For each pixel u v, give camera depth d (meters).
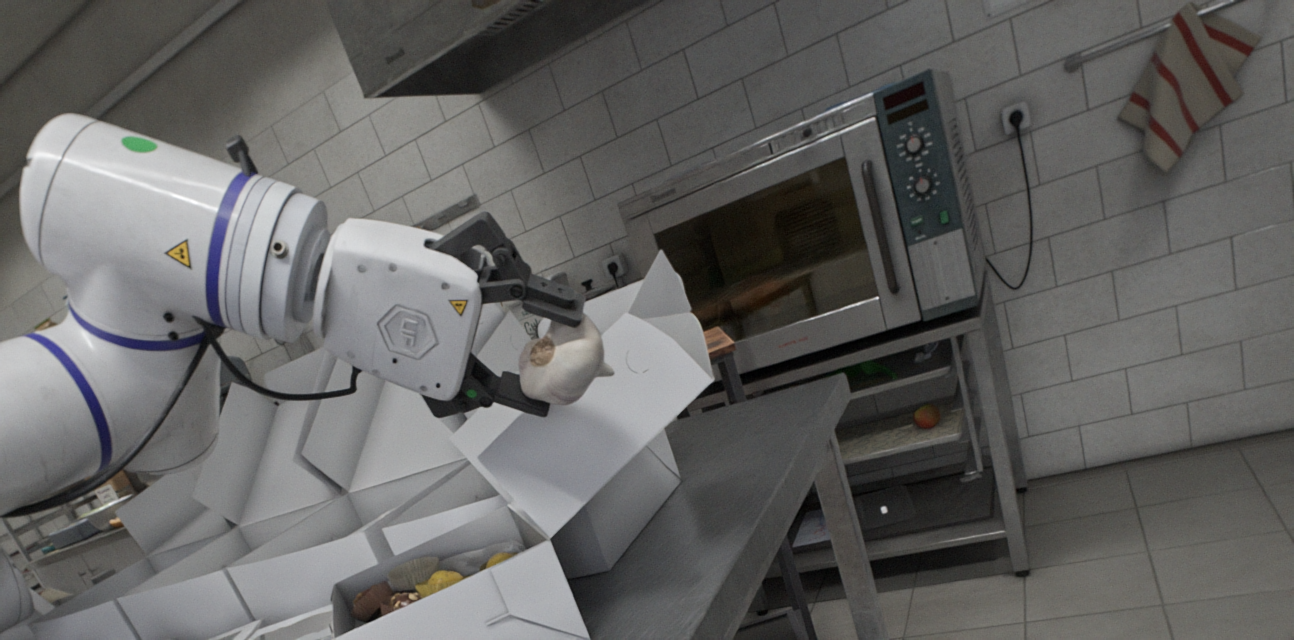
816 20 2.532
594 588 0.861
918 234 2.055
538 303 0.570
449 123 3.119
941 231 2.032
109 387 0.581
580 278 3.217
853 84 2.577
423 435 1.276
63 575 4.358
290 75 3.268
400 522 1.006
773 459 1.025
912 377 2.318
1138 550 2.284
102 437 0.586
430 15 2.299
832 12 2.507
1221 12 2.169
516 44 2.887
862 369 2.561
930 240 2.049
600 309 1.273
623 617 0.767
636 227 2.310
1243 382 2.553
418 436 1.283
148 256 0.531
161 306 0.565
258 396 1.518
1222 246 2.412
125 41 3.469
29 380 0.546
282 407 1.544
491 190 3.183
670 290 1.154
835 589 2.756
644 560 0.879
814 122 2.024
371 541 0.996
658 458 1.033
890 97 1.939
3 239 4.290
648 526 0.975
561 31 2.813
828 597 2.725
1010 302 2.699
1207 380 2.588
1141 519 2.422
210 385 0.645
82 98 3.688
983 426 2.699
